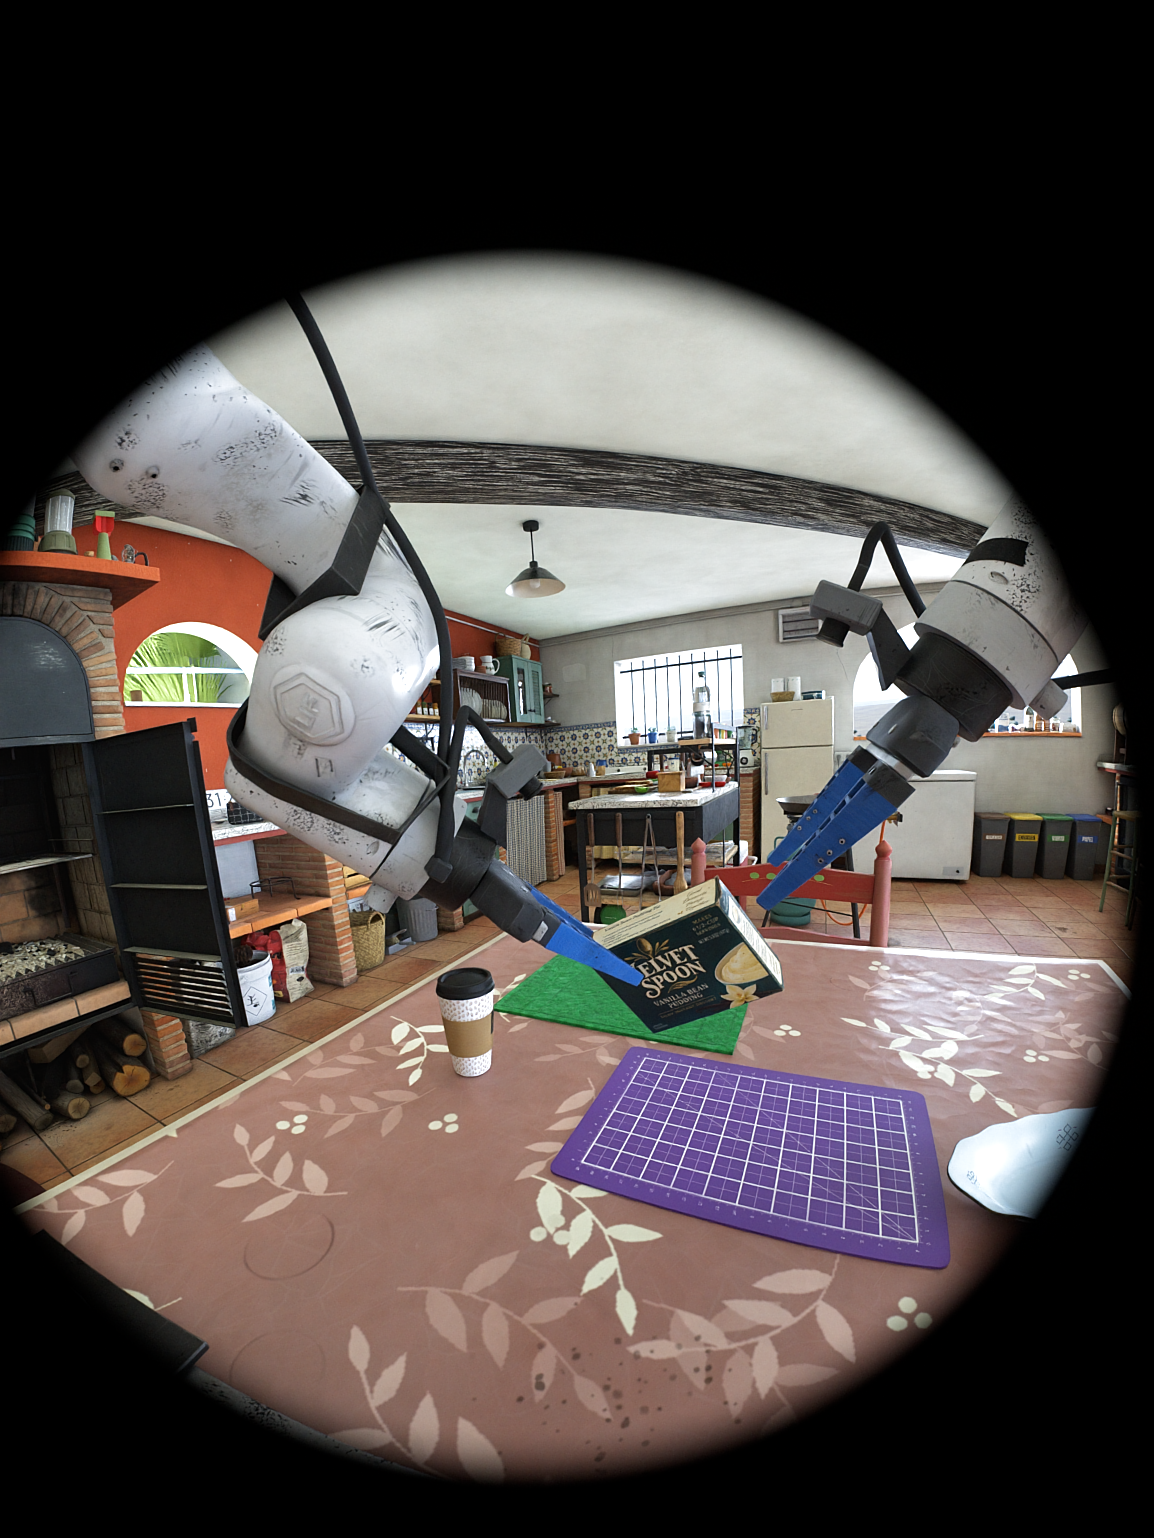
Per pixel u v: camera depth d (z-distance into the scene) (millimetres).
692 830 2182
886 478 2291
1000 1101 440
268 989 2468
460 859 327
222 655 3738
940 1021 598
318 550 296
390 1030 692
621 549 3293
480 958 926
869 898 964
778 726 4224
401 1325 302
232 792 296
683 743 2396
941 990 674
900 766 238
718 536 3115
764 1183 393
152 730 1526
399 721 264
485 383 1642
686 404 1799
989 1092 456
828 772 4111
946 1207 340
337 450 1890
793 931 1035
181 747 1501
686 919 348
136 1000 1794
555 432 1974
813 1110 472
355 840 306
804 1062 554
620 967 364
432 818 315
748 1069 549
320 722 241
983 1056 515
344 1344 288
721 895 342
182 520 255
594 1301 313
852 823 255
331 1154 467
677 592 4276
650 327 1379
